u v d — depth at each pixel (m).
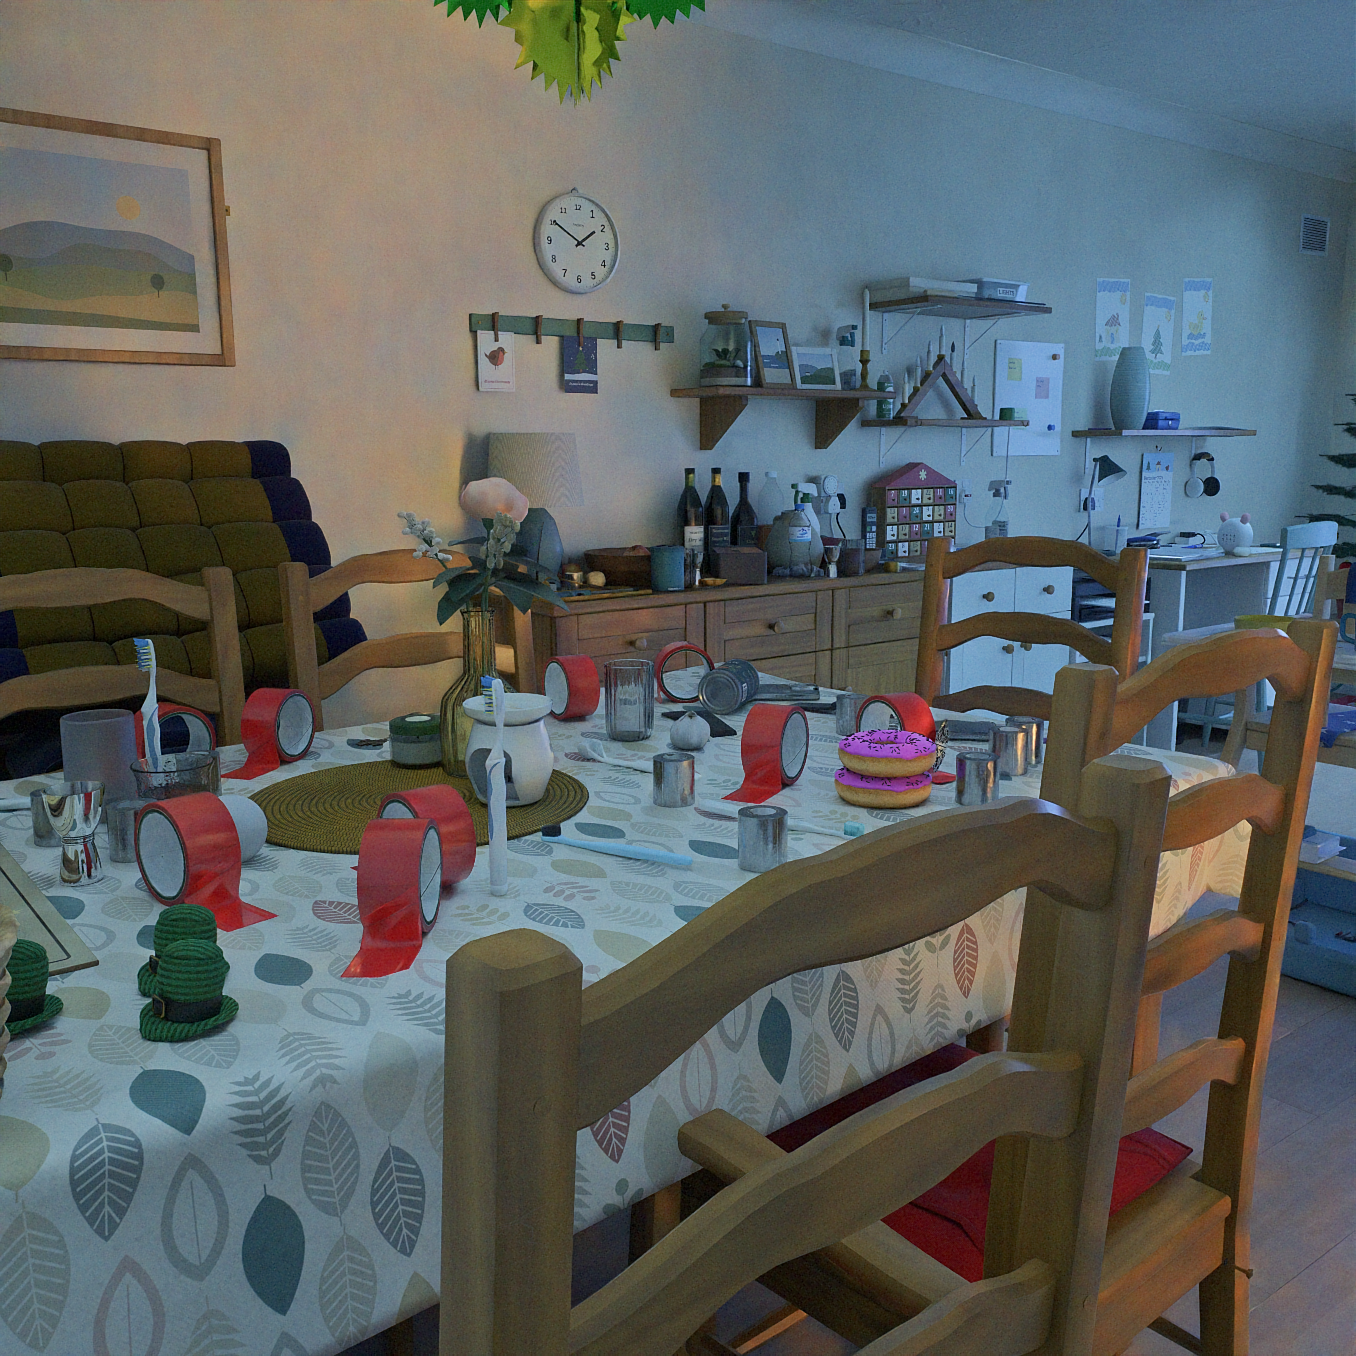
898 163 4.056
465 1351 0.421
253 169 2.856
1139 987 0.654
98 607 1.869
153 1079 0.780
